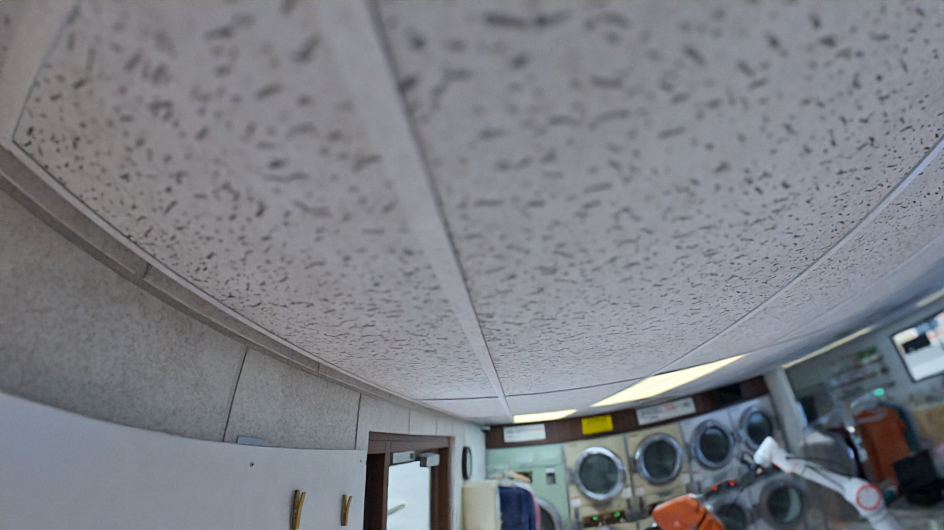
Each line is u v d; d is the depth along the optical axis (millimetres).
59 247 127
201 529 200
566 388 947
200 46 87
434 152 165
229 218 191
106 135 105
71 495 87
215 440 278
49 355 109
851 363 2490
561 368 641
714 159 155
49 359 108
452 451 1667
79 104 81
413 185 175
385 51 107
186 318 277
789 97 105
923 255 263
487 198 197
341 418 599
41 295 108
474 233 229
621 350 540
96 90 80
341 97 126
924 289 596
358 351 485
